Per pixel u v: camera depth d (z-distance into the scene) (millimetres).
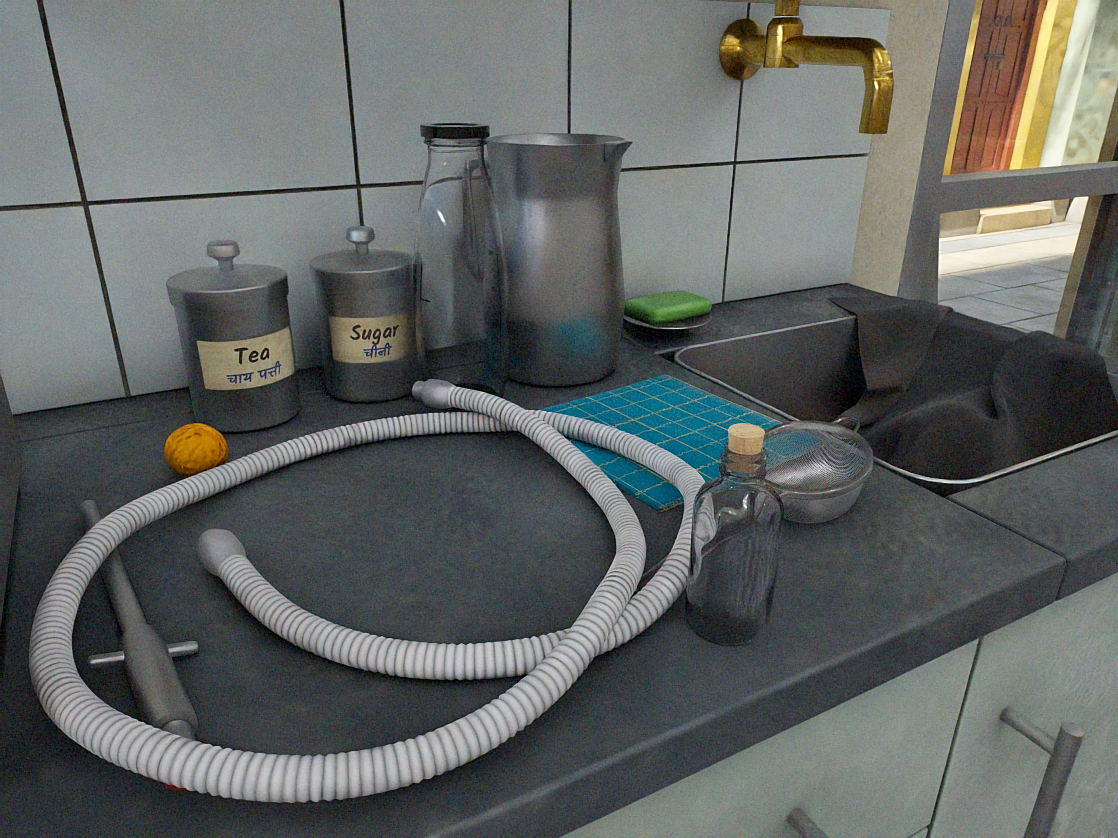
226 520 471
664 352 757
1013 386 744
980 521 474
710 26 776
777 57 744
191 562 432
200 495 477
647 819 361
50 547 444
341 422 601
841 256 972
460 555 439
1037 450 742
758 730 351
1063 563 438
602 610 346
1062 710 551
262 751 313
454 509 484
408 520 472
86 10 544
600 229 629
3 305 580
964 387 784
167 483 513
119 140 579
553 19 700
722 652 367
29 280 583
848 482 445
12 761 308
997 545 451
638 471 524
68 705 295
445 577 420
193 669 355
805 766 411
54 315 598
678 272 862
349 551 442
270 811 288
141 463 538
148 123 584
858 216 962
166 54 574
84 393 626
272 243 654
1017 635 476
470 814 287
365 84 645
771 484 455
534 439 542
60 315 600
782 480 507
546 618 389
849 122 903
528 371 663
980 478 522
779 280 937
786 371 834
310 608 396
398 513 480
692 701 339
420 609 395
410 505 488
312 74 624
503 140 669
